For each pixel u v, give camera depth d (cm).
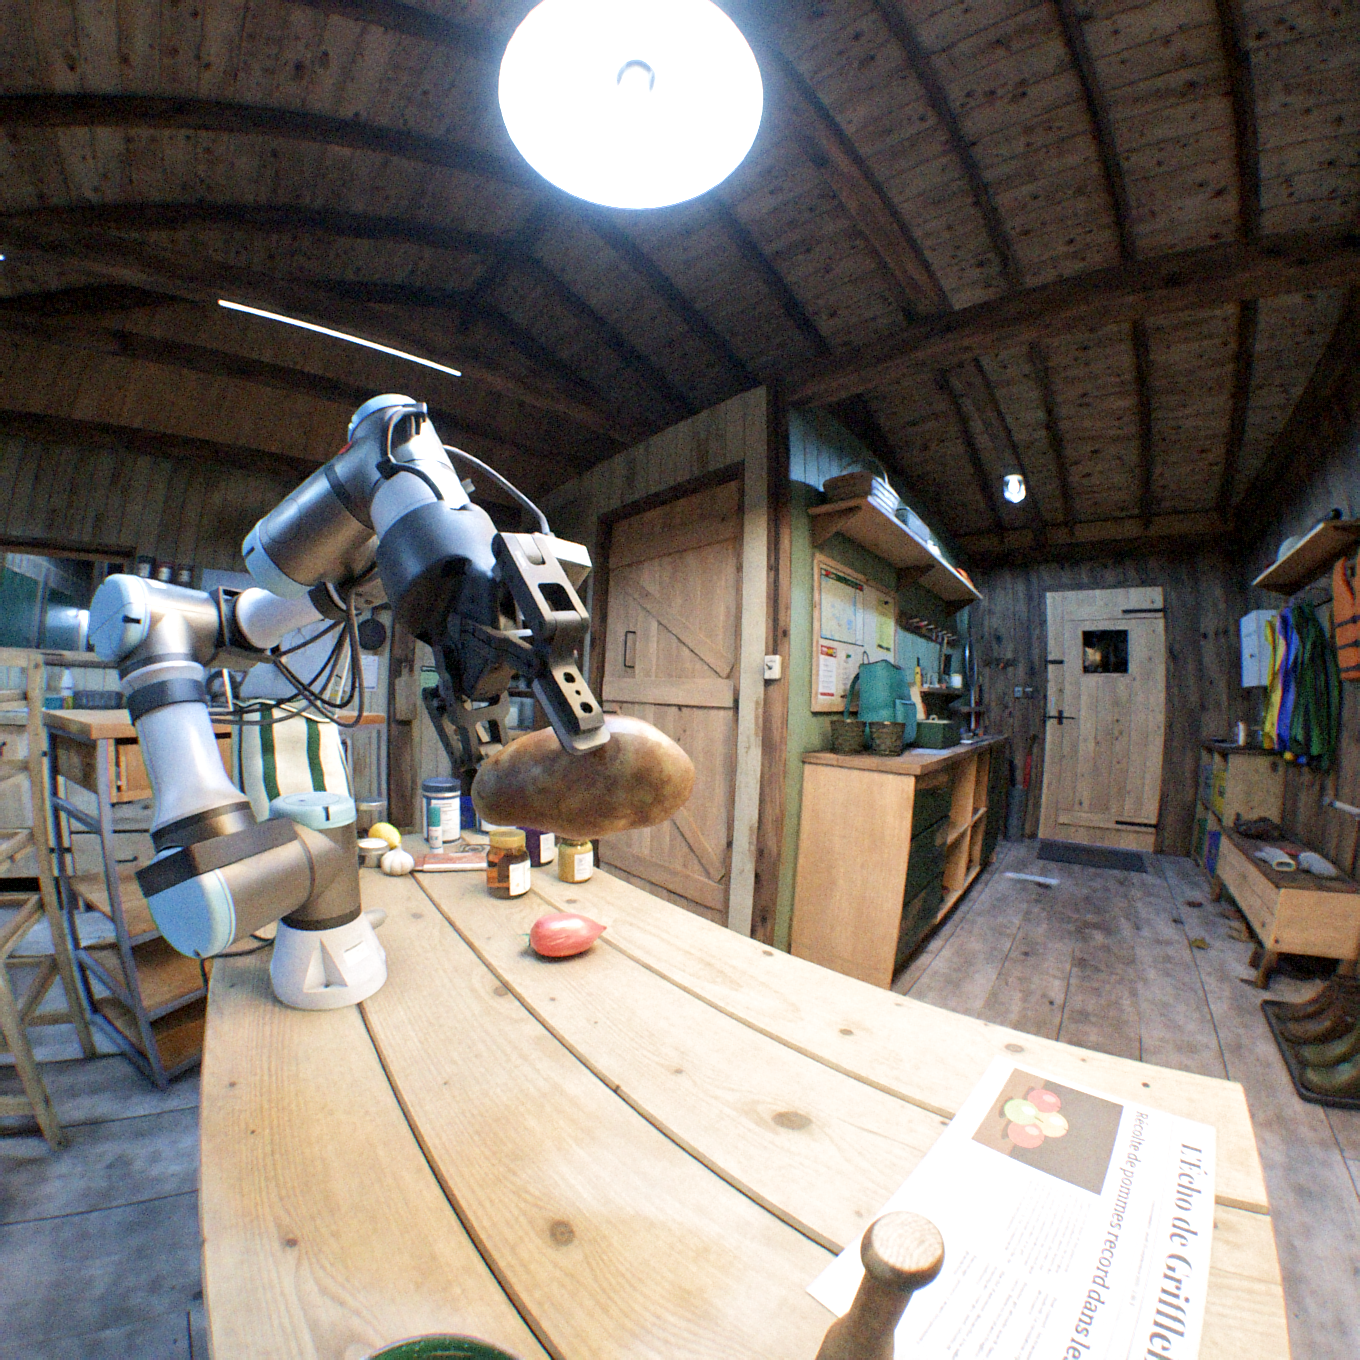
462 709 25.0
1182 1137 19.0
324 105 103.3
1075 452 269.7
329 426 245.6
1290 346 129.6
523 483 347.7
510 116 40.9
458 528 24.0
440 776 308.3
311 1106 24.6
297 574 28.2
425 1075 31.2
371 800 76.5
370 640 268.9
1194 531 258.1
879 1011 43.6
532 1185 22.6
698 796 217.4
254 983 36.8
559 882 78.5
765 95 67.6
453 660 24.8
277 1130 21.4
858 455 227.2
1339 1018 66.7
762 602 186.8
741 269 235.3
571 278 264.1
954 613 324.6
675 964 54.4
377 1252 15.4
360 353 252.2
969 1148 24.4
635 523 258.3
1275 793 171.3
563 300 269.1
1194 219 111.9
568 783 21.2
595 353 324.8
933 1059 35.1
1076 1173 19.7
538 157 48.3
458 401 305.4
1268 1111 58.7
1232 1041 87.7
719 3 47.5
